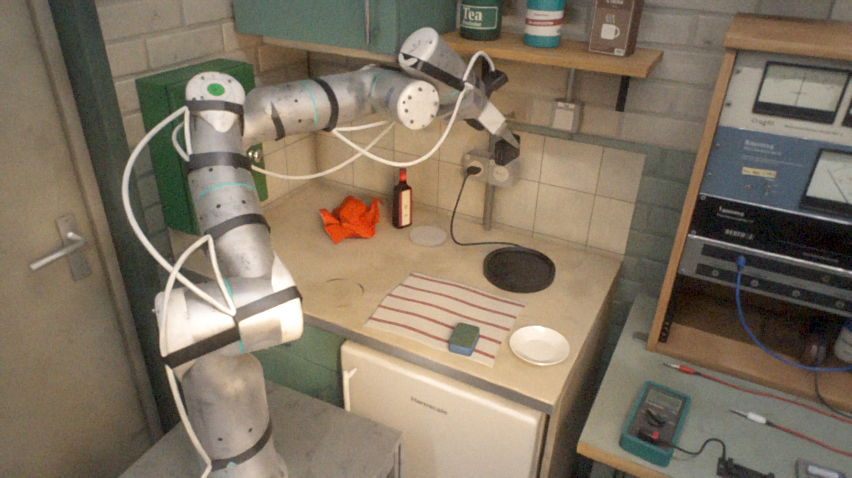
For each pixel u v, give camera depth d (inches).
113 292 57.55
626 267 62.49
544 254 60.63
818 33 39.86
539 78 58.24
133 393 63.83
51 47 46.58
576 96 57.43
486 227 66.97
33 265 48.24
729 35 38.46
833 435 43.47
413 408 51.84
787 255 43.08
